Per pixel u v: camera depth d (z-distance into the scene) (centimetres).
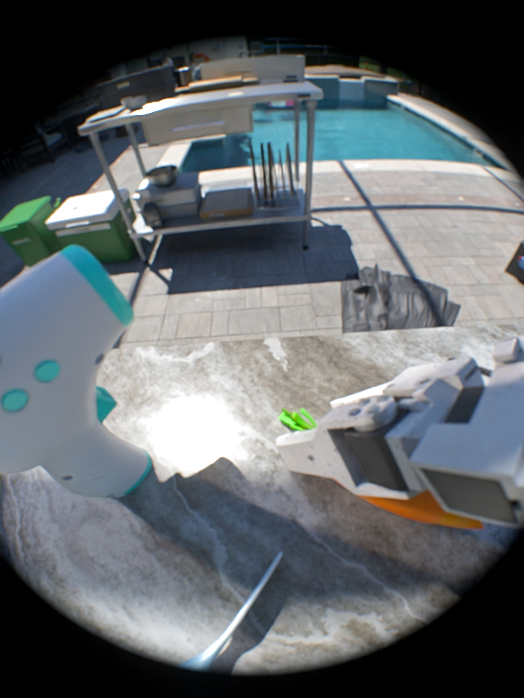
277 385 23.5
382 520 16.9
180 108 117.1
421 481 10.2
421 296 146.2
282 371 24.3
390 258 175.1
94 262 10.0
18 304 8.6
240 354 25.8
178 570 16.2
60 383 10.3
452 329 25.3
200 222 173.1
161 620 14.5
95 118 119.8
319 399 22.4
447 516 13.7
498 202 216.5
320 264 176.5
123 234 185.2
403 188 235.1
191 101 117.7
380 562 15.5
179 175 181.8
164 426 22.2
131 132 168.7
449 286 155.7
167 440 21.5
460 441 8.5
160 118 121.1
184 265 189.6
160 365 25.9
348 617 13.9
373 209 214.2
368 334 25.9
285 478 19.1
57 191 322.4
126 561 16.6
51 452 11.3
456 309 144.5
